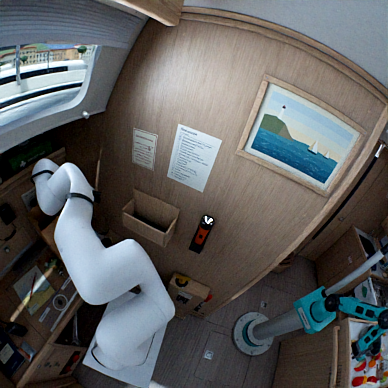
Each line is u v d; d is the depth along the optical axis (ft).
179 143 1.849
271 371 3.469
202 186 2.050
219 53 1.208
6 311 1.457
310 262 7.461
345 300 2.022
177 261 3.192
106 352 0.638
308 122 1.245
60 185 1.088
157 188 2.330
